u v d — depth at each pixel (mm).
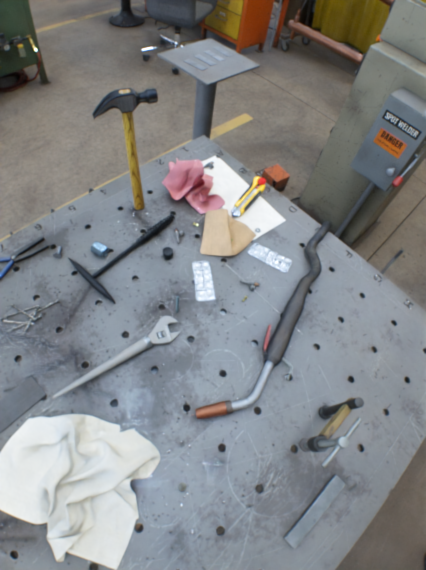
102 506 514
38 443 547
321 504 549
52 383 623
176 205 891
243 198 905
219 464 581
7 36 2113
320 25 3177
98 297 728
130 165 737
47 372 633
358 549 1184
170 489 552
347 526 541
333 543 525
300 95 2867
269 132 2514
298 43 3499
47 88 2565
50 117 2363
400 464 605
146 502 537
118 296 734
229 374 670
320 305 776
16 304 698
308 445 524
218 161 1000
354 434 630
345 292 802
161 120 2455
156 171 951
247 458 591
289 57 3267
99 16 3423
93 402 614
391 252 2013
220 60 1265
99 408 610
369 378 694
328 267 836
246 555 507
